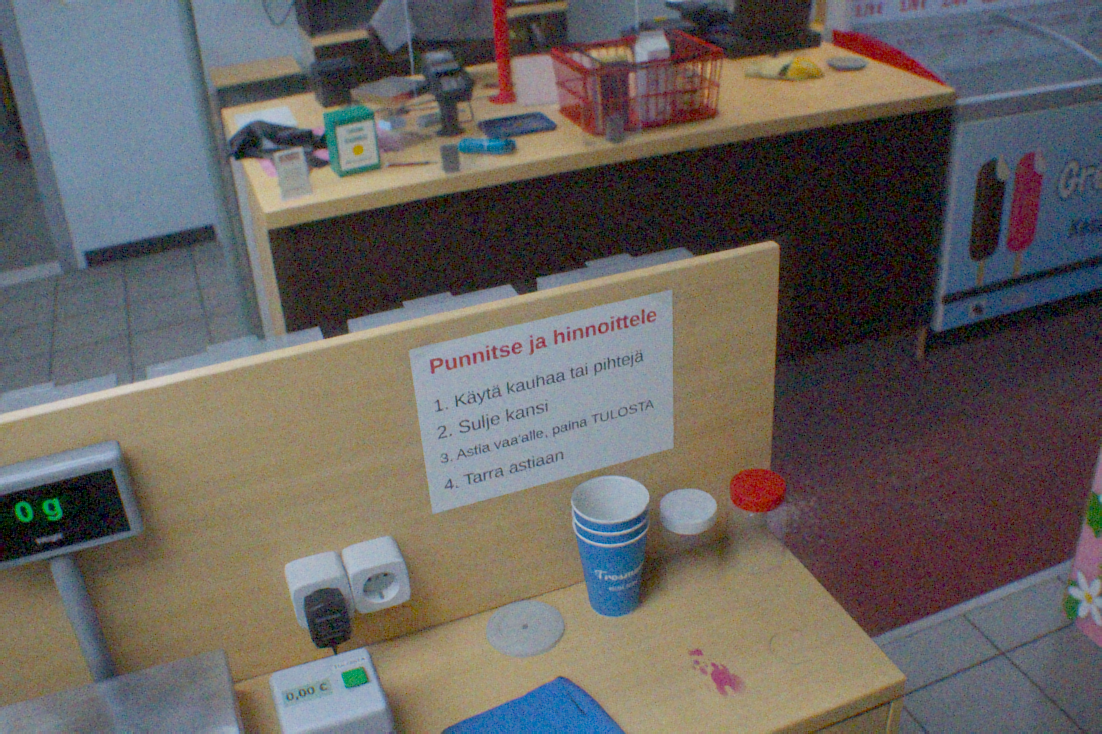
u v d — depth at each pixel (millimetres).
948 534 2786
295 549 1184
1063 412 3249
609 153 2783
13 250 4963
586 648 1261
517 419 1215
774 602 1308
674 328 1240
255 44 4559
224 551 1151
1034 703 2263
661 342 1241
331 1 4401
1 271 4746
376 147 2700
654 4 5151
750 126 2900
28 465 1001
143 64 4420
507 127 2957
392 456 1177
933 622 2506
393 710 1190
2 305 4415
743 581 1346
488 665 1245
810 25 3913
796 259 3180
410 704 1197
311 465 1145
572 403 1233
